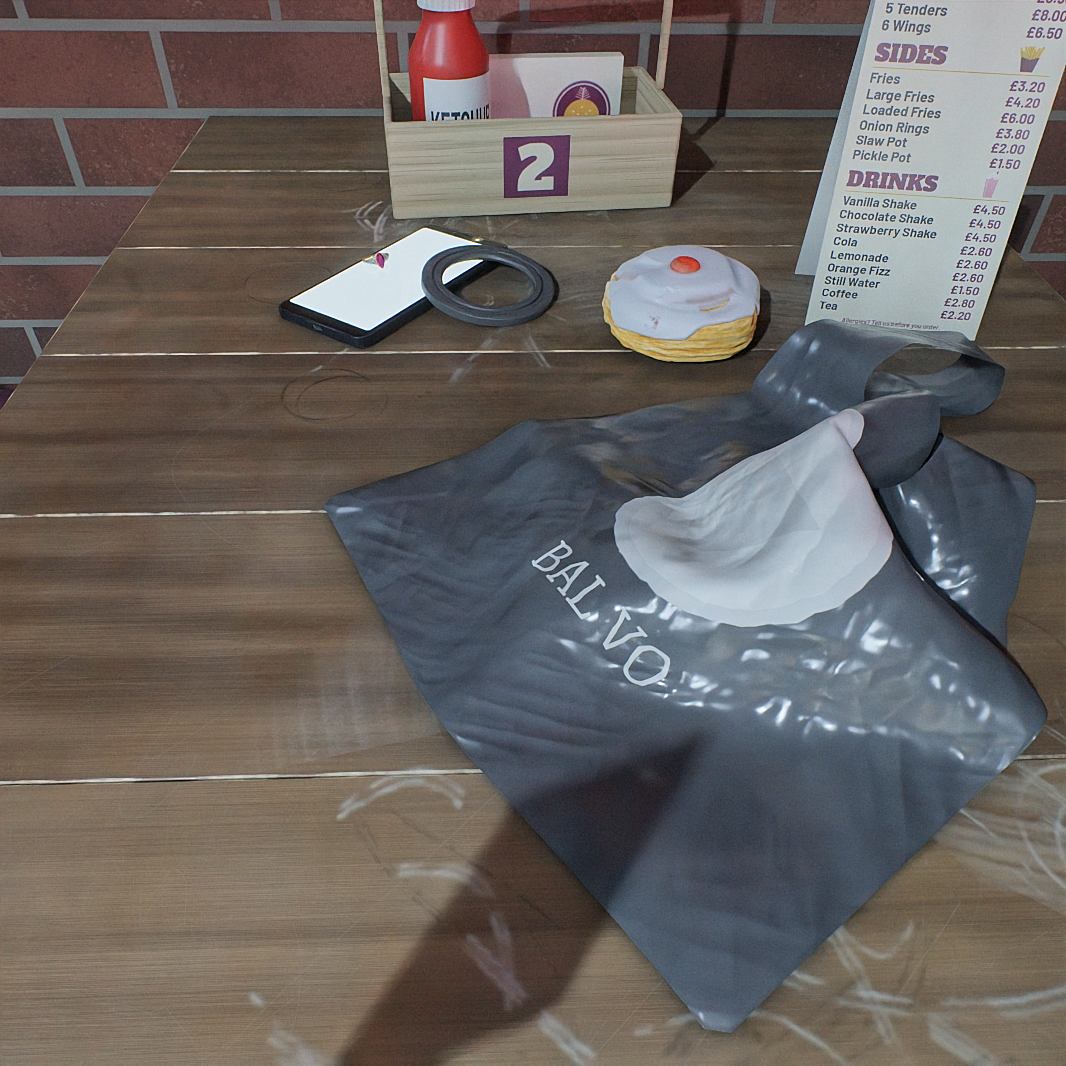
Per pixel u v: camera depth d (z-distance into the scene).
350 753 0.322
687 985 0.260
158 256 0.615
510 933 0.275
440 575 0.384
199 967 0.266
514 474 0.424
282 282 0.589
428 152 0.634
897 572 0.315
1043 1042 0.254
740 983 0.259
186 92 0.824
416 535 0.396
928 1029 0.256
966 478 0.381
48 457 0.447
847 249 0.527
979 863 0.294
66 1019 0.255
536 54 0.686
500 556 0.385
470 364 0.517
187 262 0.609
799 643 0.318
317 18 0.786
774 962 0.264
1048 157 0.897
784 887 0.281
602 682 0.337
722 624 0.326
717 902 0.274
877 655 0.311
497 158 0.644
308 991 0.261
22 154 0.857
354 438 0.463
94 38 0.791
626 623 0.337
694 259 0.517
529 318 0.553
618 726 0.328
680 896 0.275
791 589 0.318
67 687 0.342
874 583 0.313
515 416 0.479
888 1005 0.261
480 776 0.316
